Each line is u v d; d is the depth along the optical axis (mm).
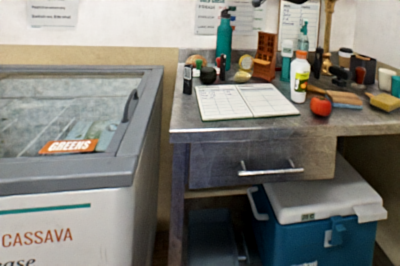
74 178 438
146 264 752
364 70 930
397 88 854
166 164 1153
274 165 656
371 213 778
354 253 817
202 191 1191
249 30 1169
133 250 505
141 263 638
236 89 838
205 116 651
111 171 454
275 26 1202
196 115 670
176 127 607
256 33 1176
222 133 614
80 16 1051
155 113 798
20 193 425
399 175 978
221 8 1140
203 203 1120
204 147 621
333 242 767
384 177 1048
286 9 1164
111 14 1072
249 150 642
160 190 1156
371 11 1167
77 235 445
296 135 648
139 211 560
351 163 1252
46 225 435
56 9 1033
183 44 1132
